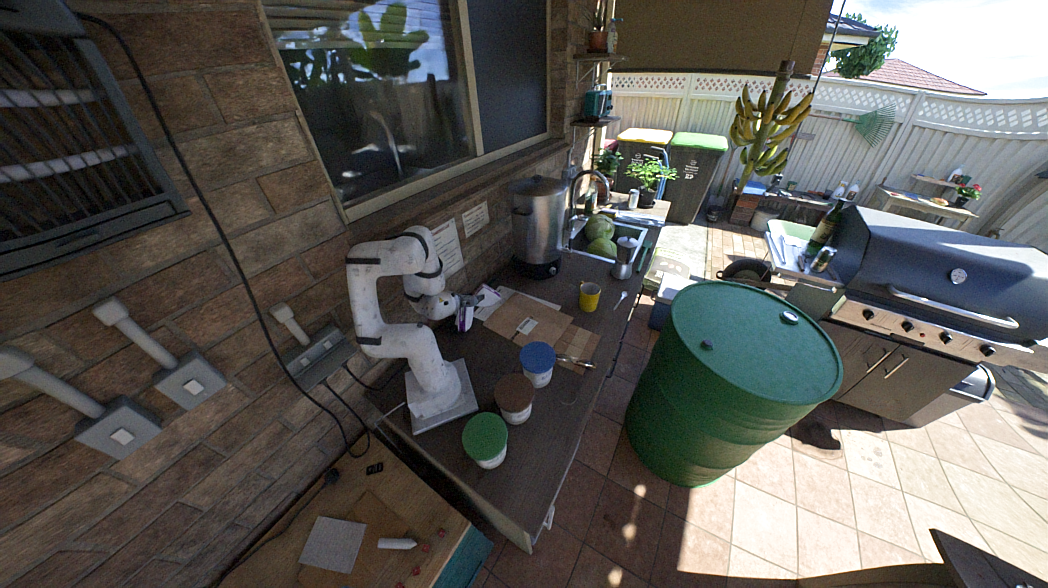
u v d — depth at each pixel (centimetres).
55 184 25.6
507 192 118.6
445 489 129.2
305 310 60.3
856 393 129.7
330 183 64.8
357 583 53.8
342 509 66.4
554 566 103.9
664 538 108.4
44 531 29.6
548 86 137.5
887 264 99.0
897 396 117.0
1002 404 125.3
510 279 121.4
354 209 72.0
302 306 59.5
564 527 114.9
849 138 258.4
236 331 49.5
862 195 274.1
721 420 86.4
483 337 95.2
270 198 48.5
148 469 39.7
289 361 56.5
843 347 123.2
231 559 55.4
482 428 59.9
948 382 99.2
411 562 57.8
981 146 191.7
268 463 60.3
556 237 108.9
